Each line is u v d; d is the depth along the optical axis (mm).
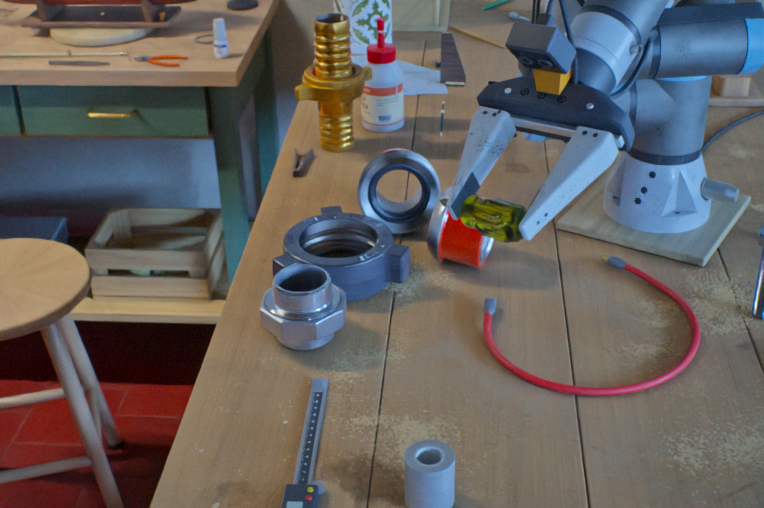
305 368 1104
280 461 983
